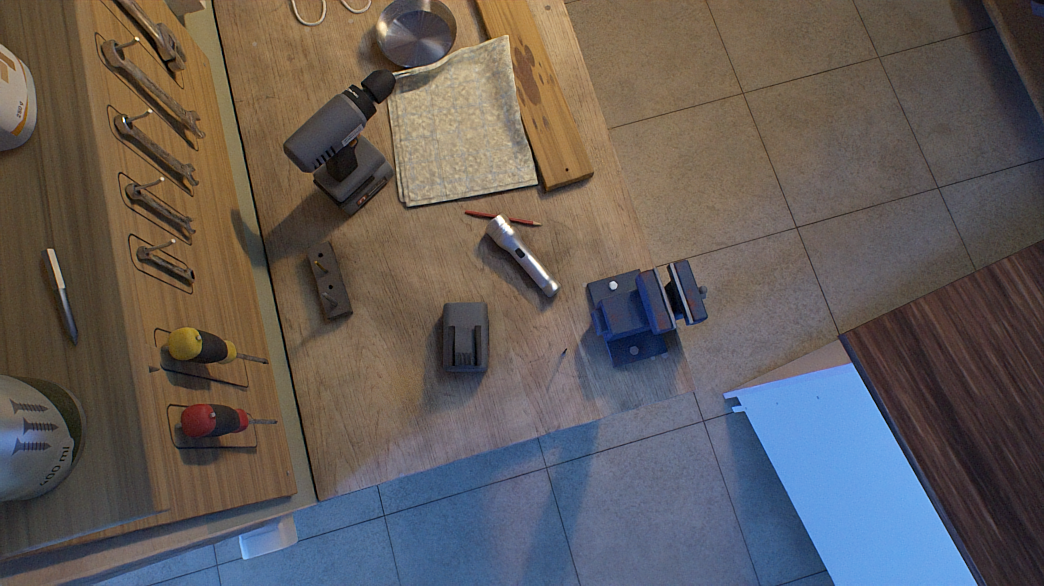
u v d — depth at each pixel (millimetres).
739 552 1912
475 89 1260
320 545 1916
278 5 1310
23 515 376
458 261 1194
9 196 418
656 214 2140
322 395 1141
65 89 435
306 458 1119
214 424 679
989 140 2198
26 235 413
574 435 1985
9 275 407
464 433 1127
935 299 1210
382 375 1148
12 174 422
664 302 1064
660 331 1052
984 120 2214
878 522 1418
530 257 1161
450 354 1099
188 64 1033
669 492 1949
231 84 1272
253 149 1242
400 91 1259
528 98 1240
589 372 1150
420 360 1154
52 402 365
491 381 1146
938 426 1160
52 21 446
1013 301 1210
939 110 2222
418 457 1118
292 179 1228
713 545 1917
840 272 2097
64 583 527
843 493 1520
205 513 690
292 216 1212
